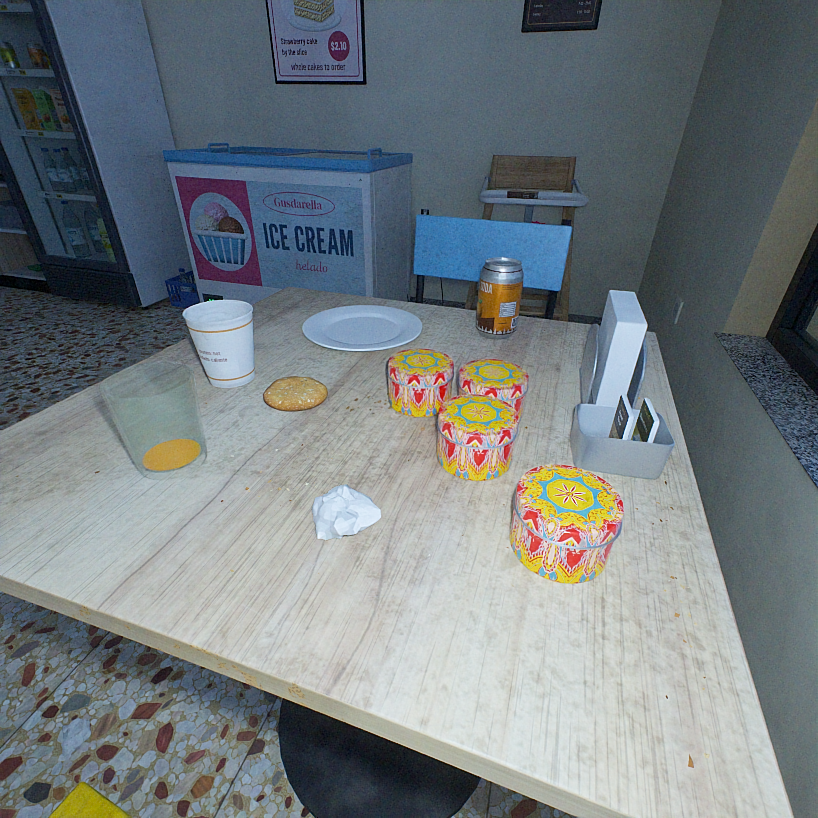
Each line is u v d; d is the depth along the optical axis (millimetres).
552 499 346
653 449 433
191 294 2902
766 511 913
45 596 342
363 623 319
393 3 2271
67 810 460
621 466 450
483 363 540
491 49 2248
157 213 2865
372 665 295
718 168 1584
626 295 566
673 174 2247
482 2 2175
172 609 327
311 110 2610
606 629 319
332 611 327
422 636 312
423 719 269
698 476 1276
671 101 2157
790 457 864
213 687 1002
